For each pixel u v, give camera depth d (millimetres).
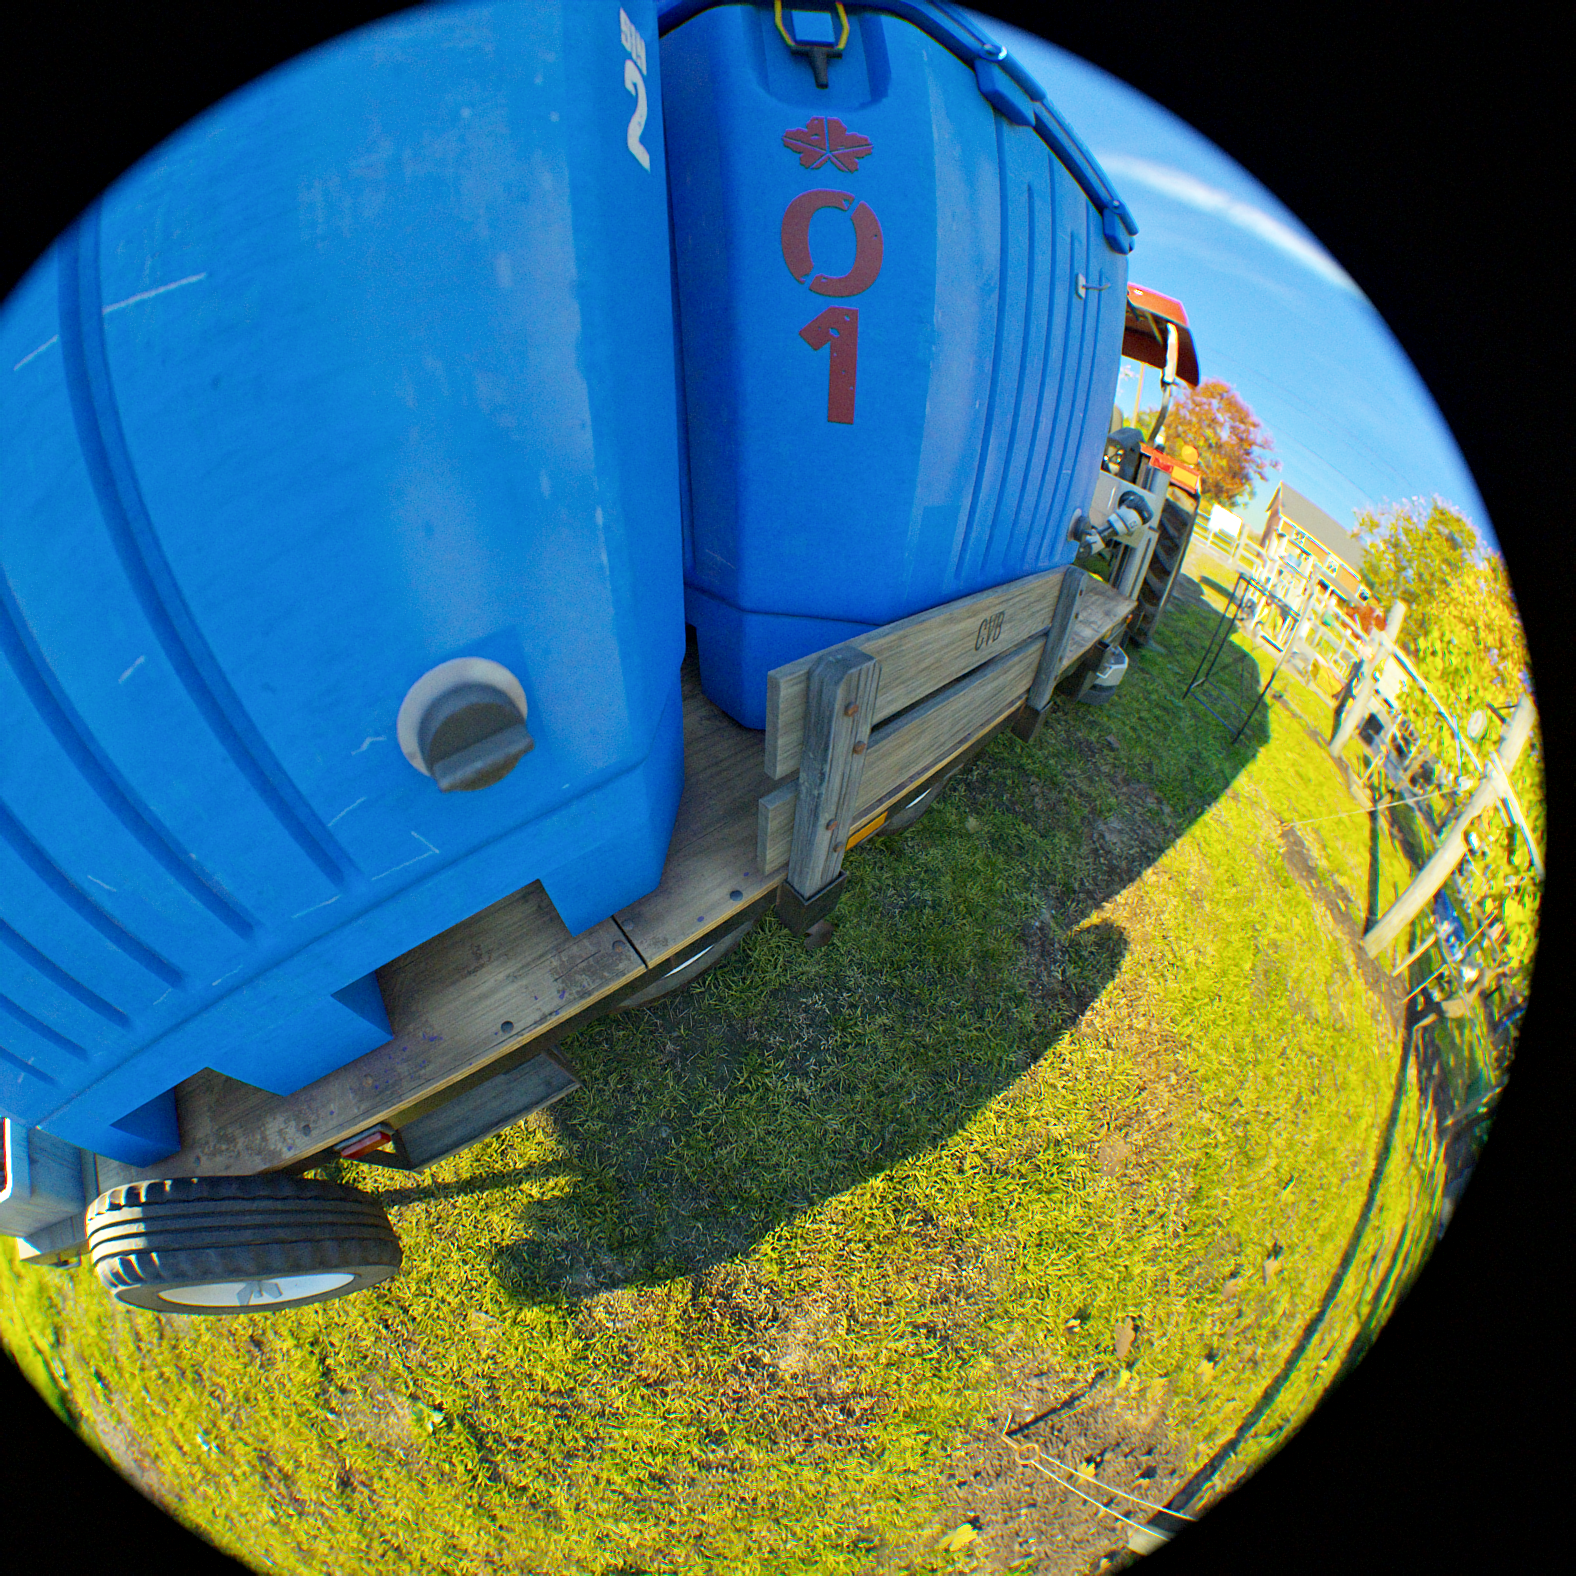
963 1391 419
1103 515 1290
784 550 545
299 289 77
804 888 602
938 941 1139
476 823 354
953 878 1265
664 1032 1043
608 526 266
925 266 236
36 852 119
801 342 343
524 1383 500
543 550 254
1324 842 1124
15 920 106
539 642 293
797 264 270
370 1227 416
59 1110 159
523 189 89
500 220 100
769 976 1119
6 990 100
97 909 172
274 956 295
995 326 316
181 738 174
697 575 661
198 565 135
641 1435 440
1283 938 902
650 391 267
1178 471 1361
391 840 314
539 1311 625
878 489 458
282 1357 401
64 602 84
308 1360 419
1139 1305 408
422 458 179
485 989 529
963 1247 659
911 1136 842
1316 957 801
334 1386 394
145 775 165
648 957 553
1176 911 1084
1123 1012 920
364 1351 491
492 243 109
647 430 280
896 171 144
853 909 1220
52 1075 146
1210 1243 423
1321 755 1598
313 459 144
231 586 154
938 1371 473
